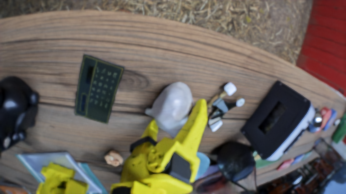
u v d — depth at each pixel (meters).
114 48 0.144
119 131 0.201
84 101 0.164
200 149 0.260
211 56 0.173
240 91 0.211
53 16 0.104
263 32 1.086
